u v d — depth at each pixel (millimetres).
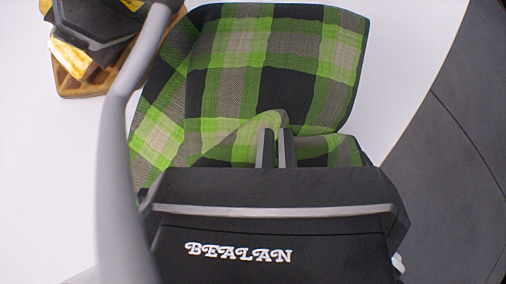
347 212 84
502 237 864
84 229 226
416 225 927
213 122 197
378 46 234
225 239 80
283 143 145
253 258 74
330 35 177
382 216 83
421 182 948
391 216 83
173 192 97
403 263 910
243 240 80
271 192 94
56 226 227
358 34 179
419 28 235
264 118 163
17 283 220
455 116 970
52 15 193
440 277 881
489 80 978
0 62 261
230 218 88
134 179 222
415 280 893
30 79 251
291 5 181
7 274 222
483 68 988
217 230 84
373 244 72
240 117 190
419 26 235
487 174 923
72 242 225
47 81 248
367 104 228
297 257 72
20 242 227
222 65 190
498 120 950
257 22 186
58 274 221
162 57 219
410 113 225
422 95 226
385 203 82
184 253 76
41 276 221
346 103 191
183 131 228
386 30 236
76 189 231
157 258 74
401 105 226
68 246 224
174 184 101
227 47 190
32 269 222
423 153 961
